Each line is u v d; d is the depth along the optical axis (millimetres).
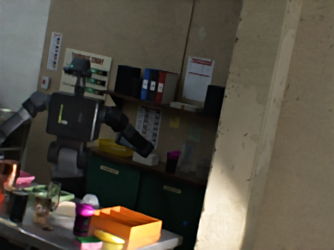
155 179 4832
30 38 5819
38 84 5781
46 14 5718
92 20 5462
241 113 3197
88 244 3033
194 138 4984
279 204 3259
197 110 4810
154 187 4838
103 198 5054
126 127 4141
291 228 3229
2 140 3790
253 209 3254
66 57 5594
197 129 4969
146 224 3355
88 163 4221
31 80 5822
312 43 3156
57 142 4189
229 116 3230
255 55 3154
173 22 5059
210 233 3300
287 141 3231
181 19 5025
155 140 5164
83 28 5512
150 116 5184
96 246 3060
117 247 3131
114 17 5344
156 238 3371
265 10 3123
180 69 5036
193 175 4837
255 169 3174
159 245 3316
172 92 5020
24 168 5886
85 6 5497
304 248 3197
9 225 3164
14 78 5927
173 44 5063
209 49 4906
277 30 3094
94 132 4112
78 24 5538
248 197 3191
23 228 3157
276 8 3094
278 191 3261
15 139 5906
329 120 3121
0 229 3190
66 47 5610
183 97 5025
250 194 3190
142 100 4979
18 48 5895
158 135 5152
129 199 4930
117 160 4960
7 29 5959
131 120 5278
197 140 4971
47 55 5721
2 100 6009
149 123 5190
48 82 5691
